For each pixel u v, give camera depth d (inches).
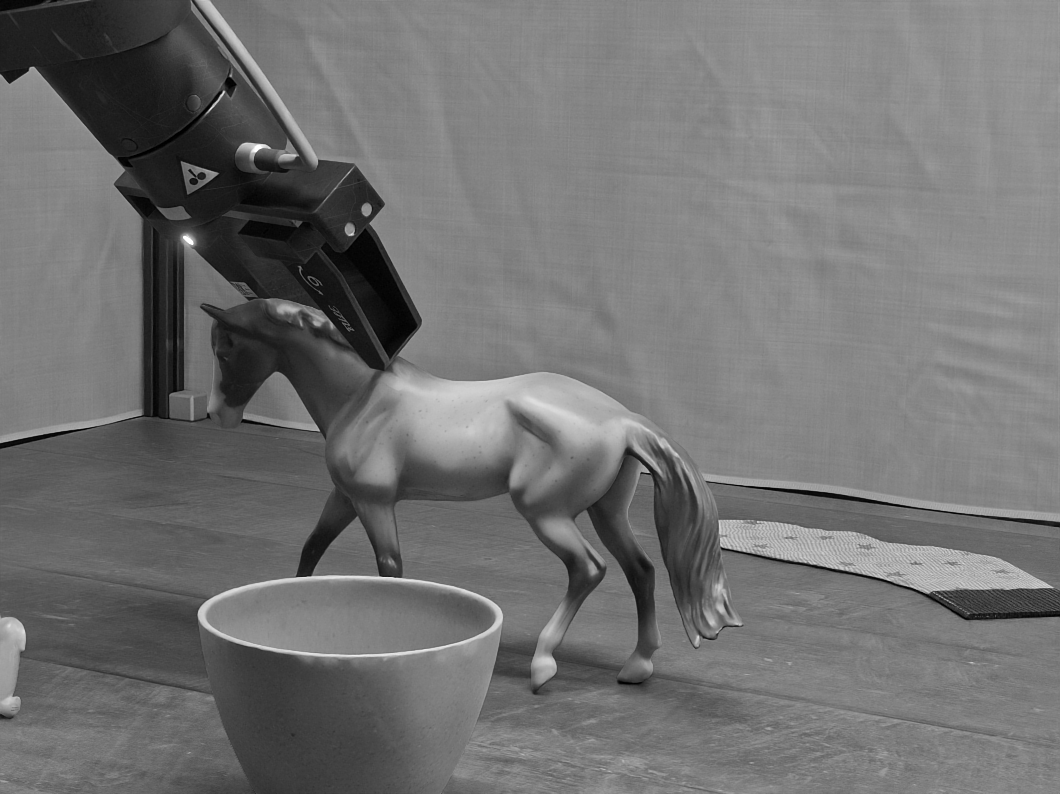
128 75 30.82
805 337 50.33
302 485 49.82
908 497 49.43
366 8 54.42
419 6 53.79
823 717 33.74
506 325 54.13
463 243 54.32
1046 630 39.17
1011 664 36.94
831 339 50.10
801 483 50.89
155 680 34.69
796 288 50.21
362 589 30.30
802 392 50.55
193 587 40.50
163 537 44.39
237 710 27.36
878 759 31.83
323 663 26.51
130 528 45.10
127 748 31.40
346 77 54.94
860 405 49.93
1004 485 48.46
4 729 32.10
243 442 54.80
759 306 50.49
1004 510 48.55
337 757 27.00
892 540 45.94
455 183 54.16
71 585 40.41
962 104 47.62
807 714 33.86
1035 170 47.18
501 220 53.77
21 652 36.03
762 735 32.78
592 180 52.48
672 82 50.87
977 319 48.09
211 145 31.72
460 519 46.78
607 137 52.06
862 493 50.17
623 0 51.34
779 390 50.67
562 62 52.48
